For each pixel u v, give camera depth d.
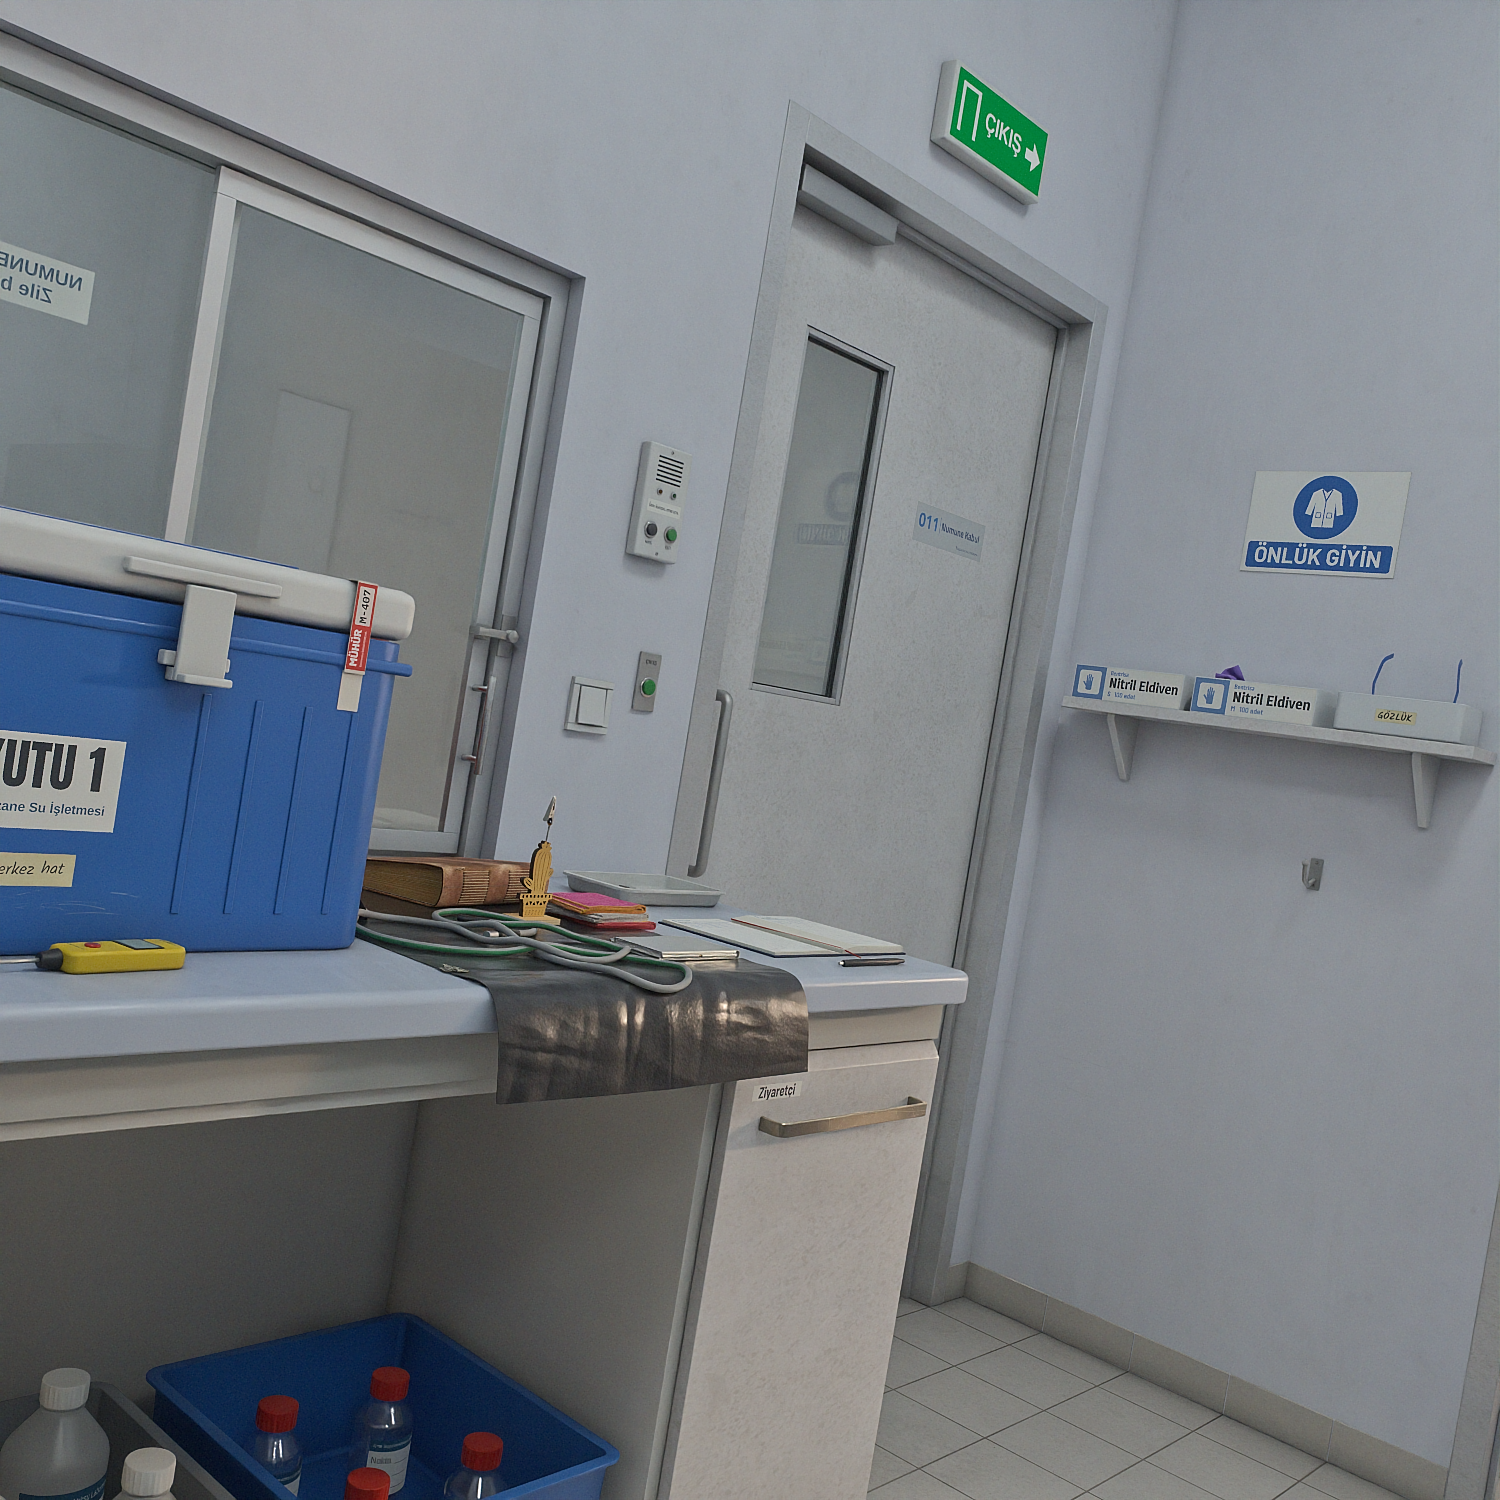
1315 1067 2.788
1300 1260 2.774
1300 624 2.883
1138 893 3.057
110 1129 1.145
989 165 2.709
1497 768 2.625
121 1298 1.723
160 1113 1.174
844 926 2.880
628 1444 1.688
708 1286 1.666
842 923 2.874
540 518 2.126
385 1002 1.252
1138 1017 3.033
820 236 2.566
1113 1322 3.009
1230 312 3.038
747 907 2.662
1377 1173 2.697
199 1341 1.806
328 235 1.855
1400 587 2.764
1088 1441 2.636
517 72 1.977
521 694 2.123
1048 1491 2.430
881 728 2.882
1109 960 3.087
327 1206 1.916
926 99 2.607
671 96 2.178
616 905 1.821
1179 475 3.081
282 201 1.805
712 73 2.231
